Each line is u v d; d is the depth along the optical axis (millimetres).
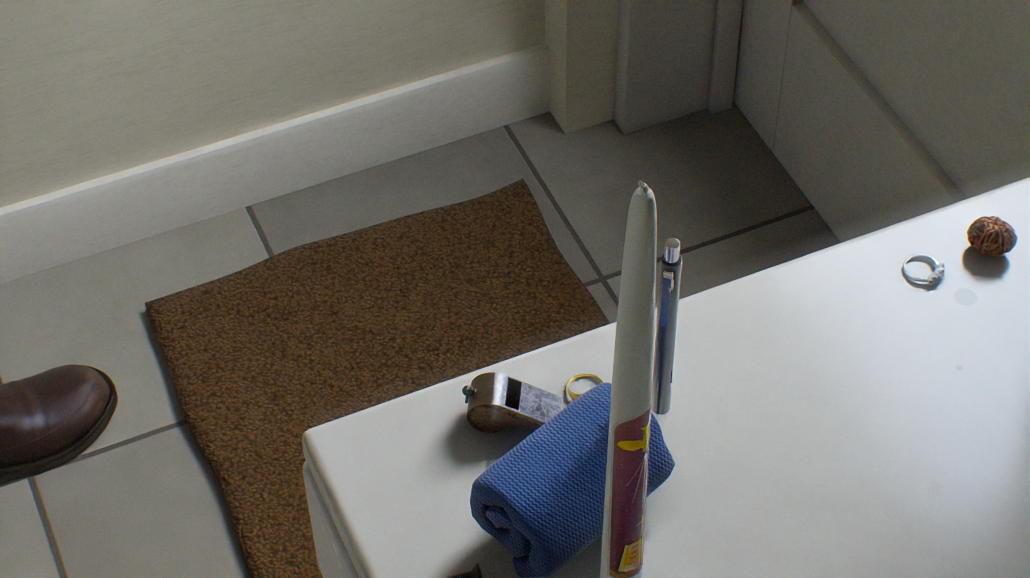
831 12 2038
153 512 1938
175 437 2002
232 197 2205
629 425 760
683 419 952
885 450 938
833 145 2104
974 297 1004
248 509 1920
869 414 953
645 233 680
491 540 905
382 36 2146
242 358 2054
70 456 1976
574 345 985
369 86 2192
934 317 995
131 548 1910
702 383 967
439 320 2093
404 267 2142
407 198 2231
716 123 2310
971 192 1880
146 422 2015
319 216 2213
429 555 900
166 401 2034
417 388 2031
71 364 2014
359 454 939
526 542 868
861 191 2075
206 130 2135
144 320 2110
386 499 921
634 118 2284
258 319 2093
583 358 979
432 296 2117
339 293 2119
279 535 1899
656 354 892
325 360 2057
